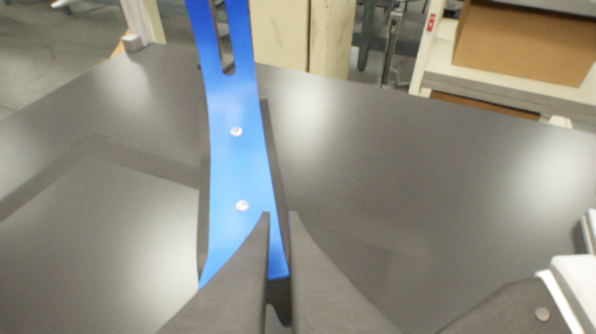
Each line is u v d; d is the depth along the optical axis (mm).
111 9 3195
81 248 360
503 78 1269
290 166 457
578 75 1197
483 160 469
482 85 1242
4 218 387
